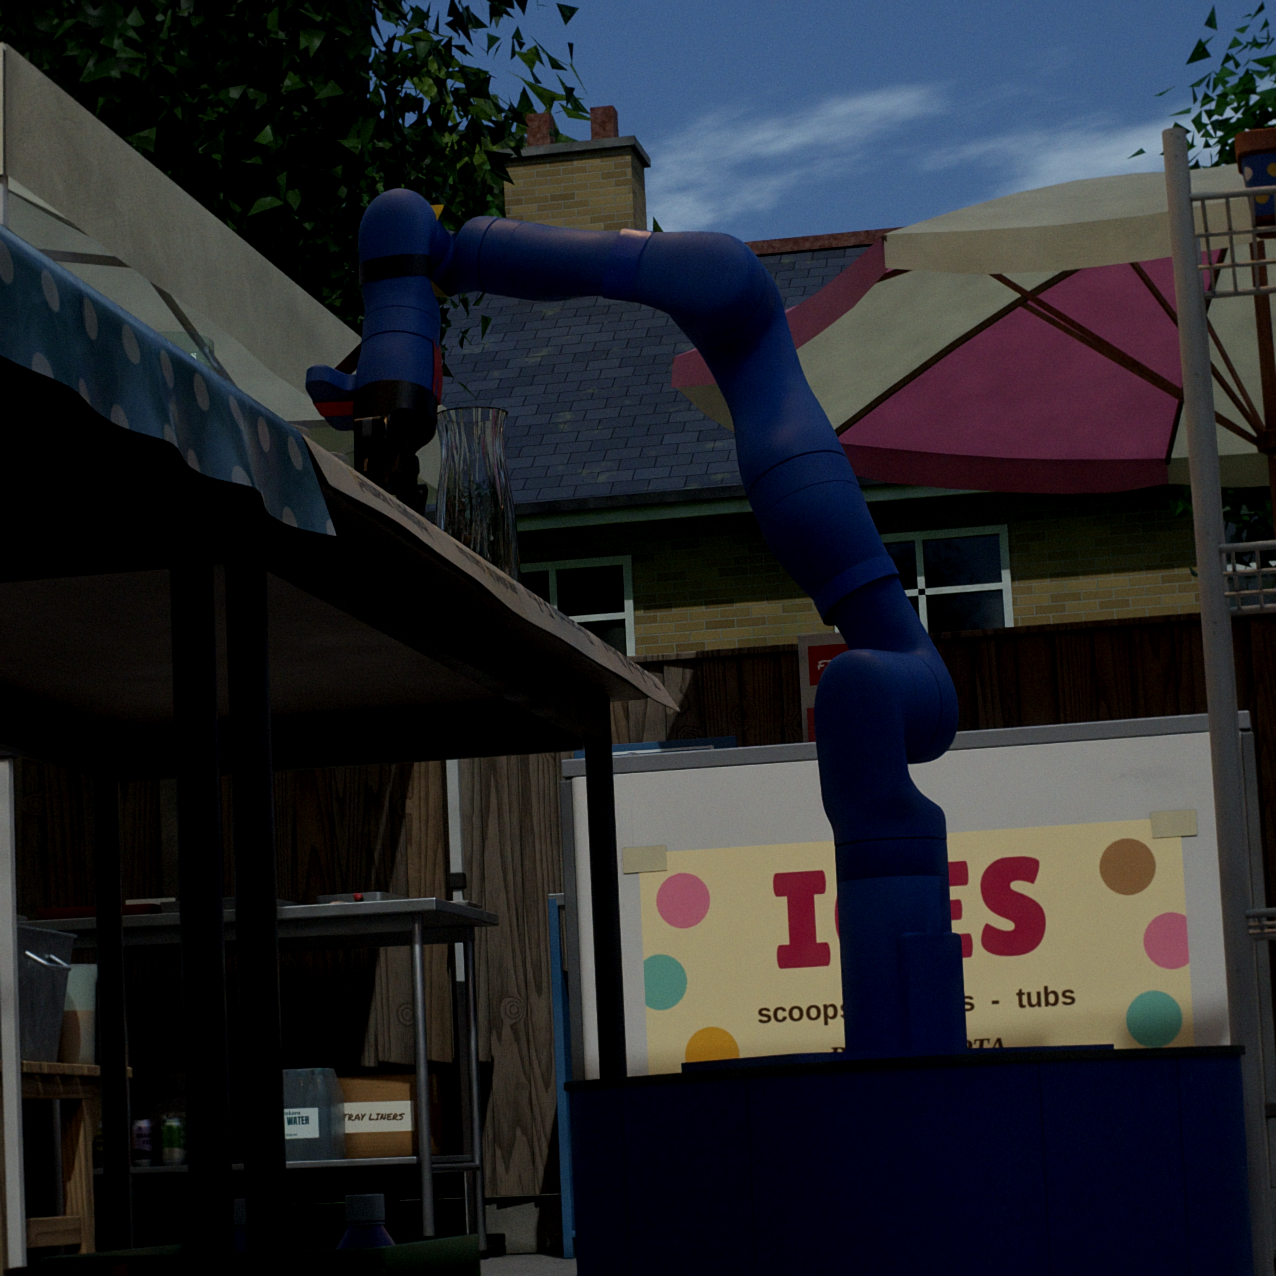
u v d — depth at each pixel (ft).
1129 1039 16.729
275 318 23.569
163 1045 28.447
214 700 6.700
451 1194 27.724
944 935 8.726
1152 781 16.906
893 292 26.848
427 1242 9.418
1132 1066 8.225
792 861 17.221
